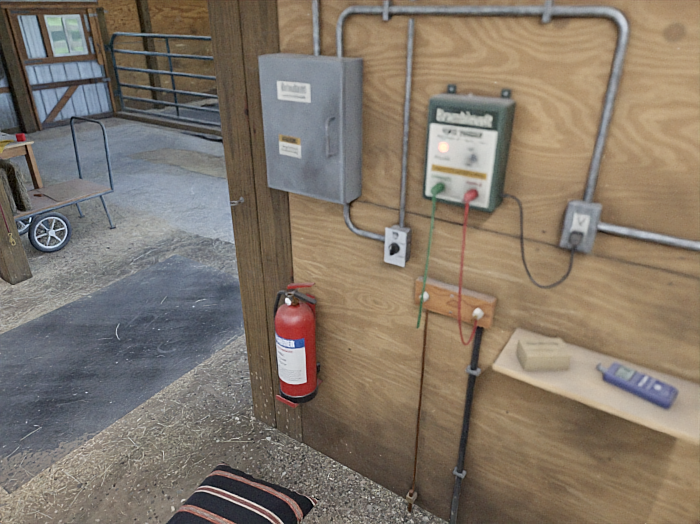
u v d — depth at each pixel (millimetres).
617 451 1417
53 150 6866
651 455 1364
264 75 1482
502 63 1200
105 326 3116
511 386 1533
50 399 2542
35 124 7840
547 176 1240
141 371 2734
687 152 1062
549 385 1226
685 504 1363
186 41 9787
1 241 3434
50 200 4077
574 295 1316
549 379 1241
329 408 2076
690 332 1193
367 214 1592
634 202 1154
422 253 1532
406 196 1486
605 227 1191
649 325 1239
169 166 6196
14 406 2498
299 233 1792
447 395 1691
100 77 8451
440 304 1519
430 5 1242
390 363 1783
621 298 1252
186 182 5639
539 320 1399
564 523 1618
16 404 2510
